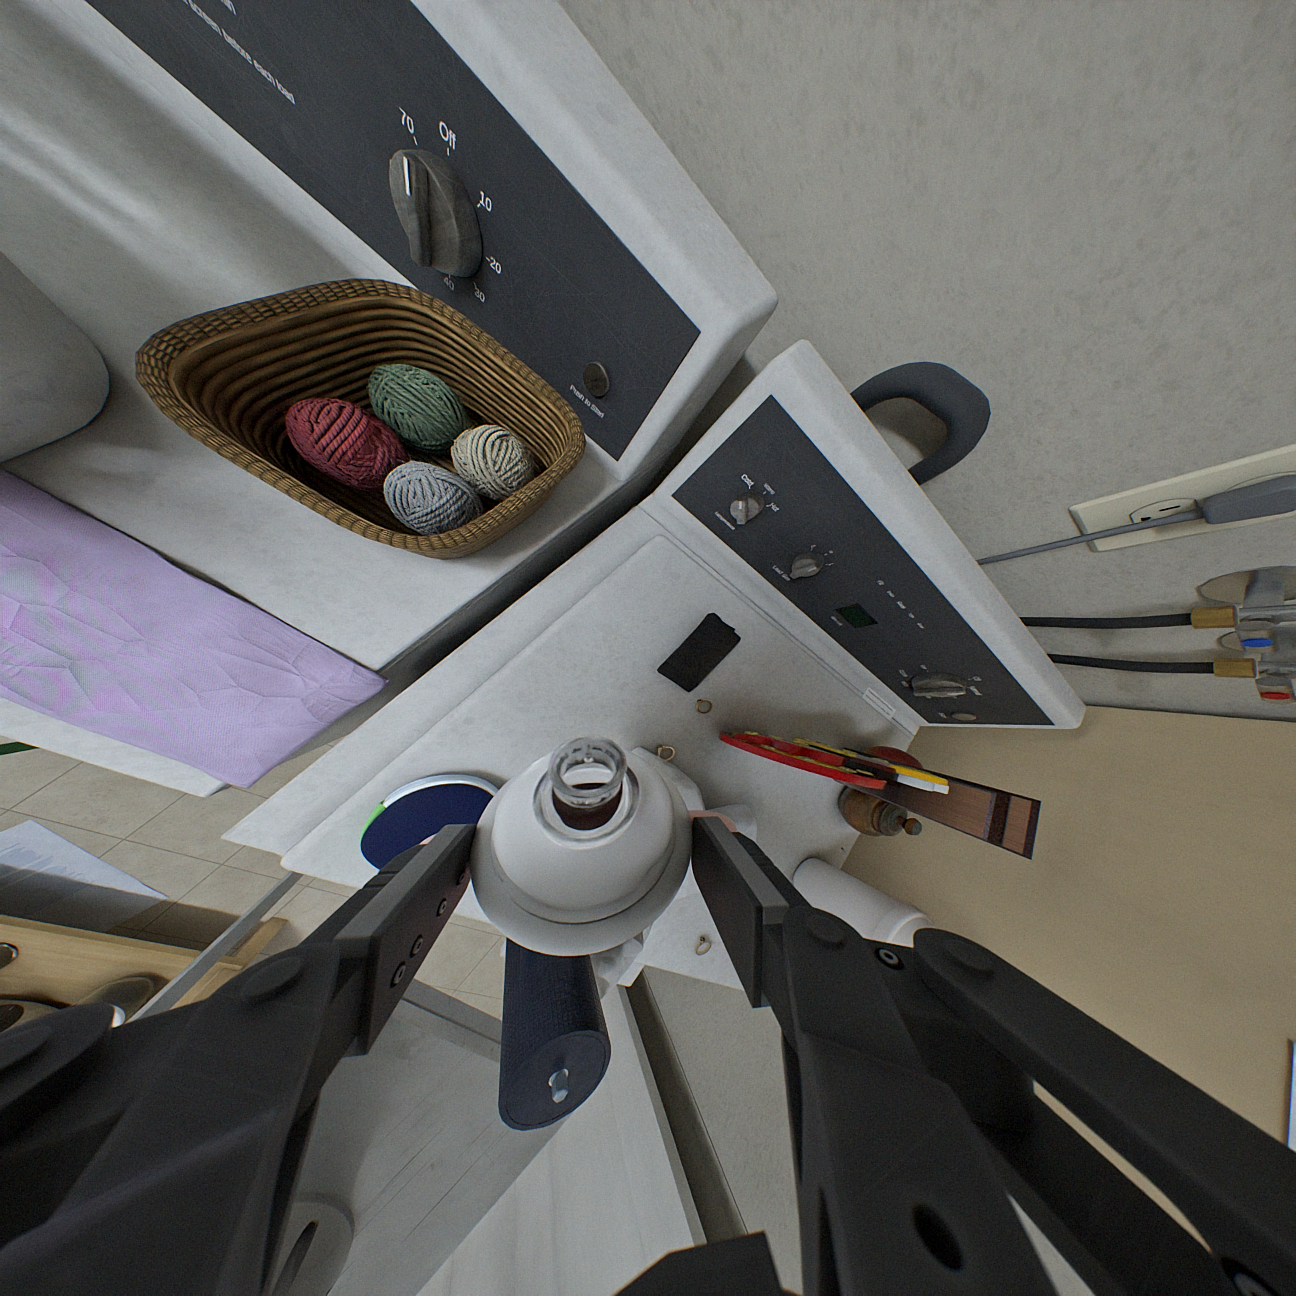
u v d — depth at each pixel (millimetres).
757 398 249
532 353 273
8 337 163
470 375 250
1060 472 277
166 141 226
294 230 251
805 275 249
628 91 215
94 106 214
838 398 248
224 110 219
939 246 209
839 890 350
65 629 202
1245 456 222
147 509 218
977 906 398
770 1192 610
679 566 348
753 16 175
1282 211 155
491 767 272
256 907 582
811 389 237
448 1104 285
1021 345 228
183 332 163
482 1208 293
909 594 341
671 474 335
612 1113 749
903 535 293
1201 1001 275
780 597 422
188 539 225
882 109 180
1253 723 366
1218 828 331
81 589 205
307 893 920
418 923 57
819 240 231
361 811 238
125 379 216
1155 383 214
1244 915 290
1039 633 427
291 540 246
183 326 163
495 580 302
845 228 221
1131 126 155
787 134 201
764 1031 783
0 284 157
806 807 411
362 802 238
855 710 452
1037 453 273
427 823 232
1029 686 384
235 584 234
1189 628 333
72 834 762
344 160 216
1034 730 495
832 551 333
